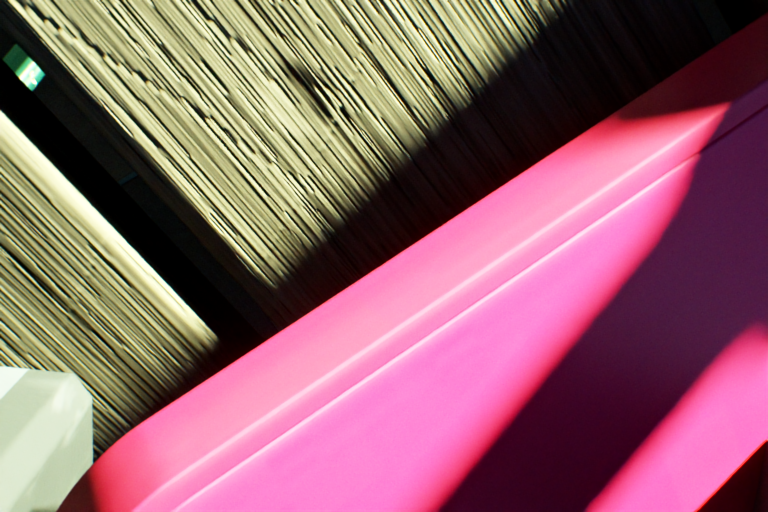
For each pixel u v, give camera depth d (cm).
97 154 87.2
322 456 8.8
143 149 11.7
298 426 8.6
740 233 9.9
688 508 10.6
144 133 11.6
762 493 10.8
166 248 13.1
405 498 9.2
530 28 11.9
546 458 9.7
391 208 12.5
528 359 9.3
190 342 12.7
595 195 9.1
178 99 11.5
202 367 12.9
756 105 9.5
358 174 12.3
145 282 12.3
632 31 12.2
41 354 12.4
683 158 9.4
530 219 9.2
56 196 11.7
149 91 11.4
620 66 12.3
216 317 13.0
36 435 9.7
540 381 9.4
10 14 10.9
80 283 12.2
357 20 11.5
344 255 12.6
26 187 11.6
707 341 10.1
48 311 12.2
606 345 9.6
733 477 10.8
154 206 89.8
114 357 12.6
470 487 9.5
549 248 9.1
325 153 12.1
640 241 9.5
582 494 10.0
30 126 11.6
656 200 9.4
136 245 12.3
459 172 12.5
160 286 12.4
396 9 11.6
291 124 11.9
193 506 8.4
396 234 12.6
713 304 10.0
